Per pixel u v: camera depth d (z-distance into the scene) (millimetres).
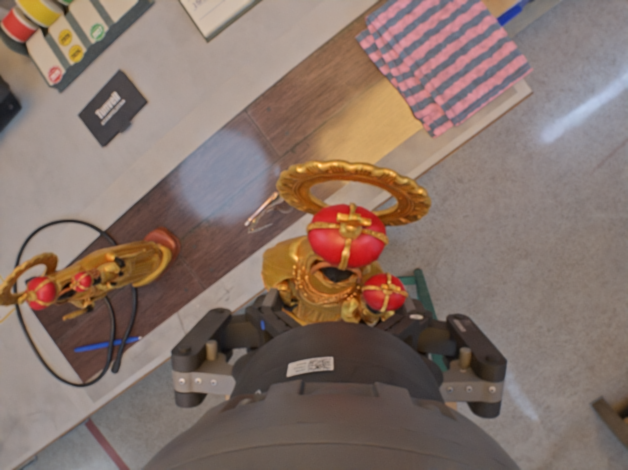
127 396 1819
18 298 473
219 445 70
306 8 638
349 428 70
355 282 276
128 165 716
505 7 804
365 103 640
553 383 1514
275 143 669
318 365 121
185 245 714
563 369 1502
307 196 245
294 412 77
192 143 693
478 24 583
